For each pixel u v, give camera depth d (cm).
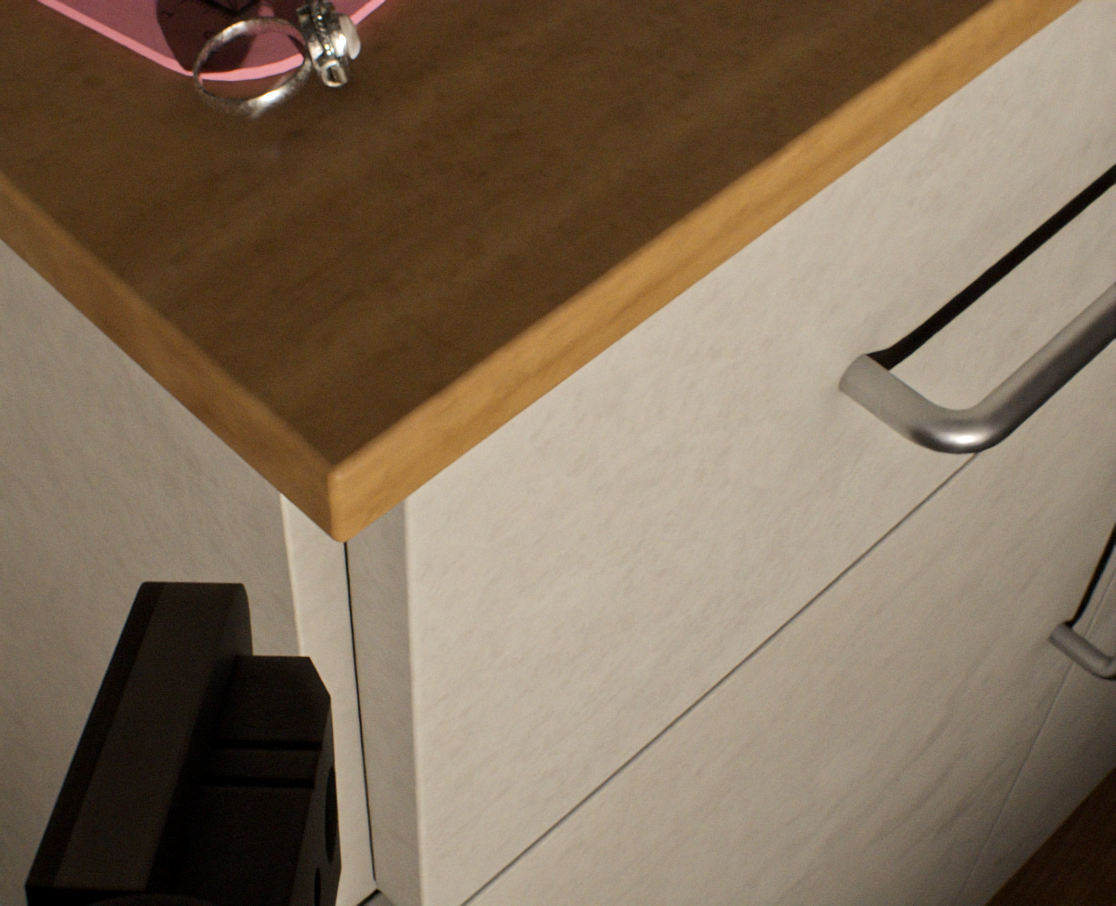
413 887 44.7
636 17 34.2
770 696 55.2
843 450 46.9
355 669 39.3
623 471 38.1
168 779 11.4
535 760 44.3
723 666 50.3
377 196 31.3
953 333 47.7
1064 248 50.2
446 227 30.9
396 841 43.6
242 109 31.6
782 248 37.2
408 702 37.8
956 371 49.7
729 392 39.6
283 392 28.8
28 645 54.4
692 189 31.6
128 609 44.4
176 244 30.5
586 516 38.1
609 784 49.5
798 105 33.0
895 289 42.9
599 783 48.7
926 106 35.2
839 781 68.2
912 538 56.0
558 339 30.3
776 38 34.0
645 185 31.7
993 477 58.6
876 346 44.2
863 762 69.2
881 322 43.5
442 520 33.7
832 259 39.3
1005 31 35.8
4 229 32.2
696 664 48.5
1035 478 62.6
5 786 71.3
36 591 50.0
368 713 39.9
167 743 11.7
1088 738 108.6
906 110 34.7
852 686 61.3
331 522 28.9
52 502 44.0
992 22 35.1
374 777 42.0
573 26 33.9
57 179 31.3
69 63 32.9
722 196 31.6
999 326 50.1
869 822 76.7
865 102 33.3
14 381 40.9
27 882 10.4
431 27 33.8
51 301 36.3
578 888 53.0
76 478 41.5
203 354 29.2
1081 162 47.1
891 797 76.8
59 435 40.7
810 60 33.7
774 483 44.7
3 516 48.1
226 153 31.7
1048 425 59.8
